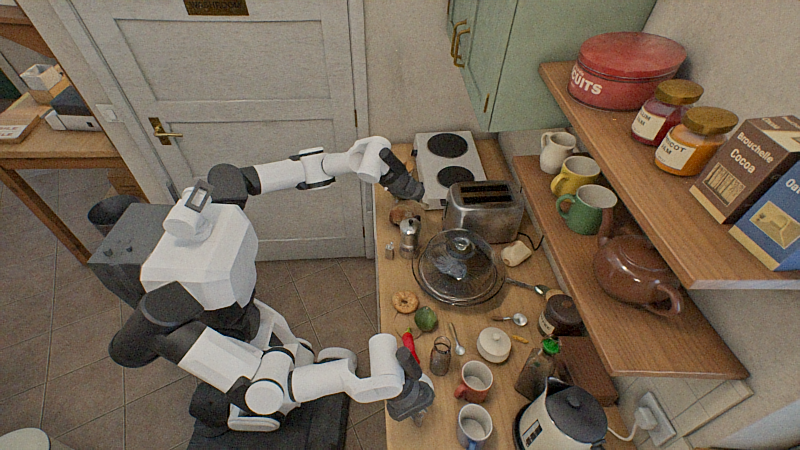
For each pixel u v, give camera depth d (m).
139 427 2.041
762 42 0.748
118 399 2.135
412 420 1.148
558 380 1.008
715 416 0.868
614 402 1.177
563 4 0.963
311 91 1.859
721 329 0.836
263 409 0.903
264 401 0.896
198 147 2.060
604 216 0.920
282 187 1.285
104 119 1.930
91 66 1.747
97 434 2.035
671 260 0.626
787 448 0.877
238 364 0.916
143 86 1.821
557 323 1.225
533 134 1.602
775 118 0.613
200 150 2.073
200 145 2.052
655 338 0.833
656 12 0.976
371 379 0.889
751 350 0.785
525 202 1.704
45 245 2.854
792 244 0.571
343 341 2.283
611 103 0.865
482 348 1.228
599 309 0.876
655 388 1.011
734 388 0.814
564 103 0.917
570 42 1.022
